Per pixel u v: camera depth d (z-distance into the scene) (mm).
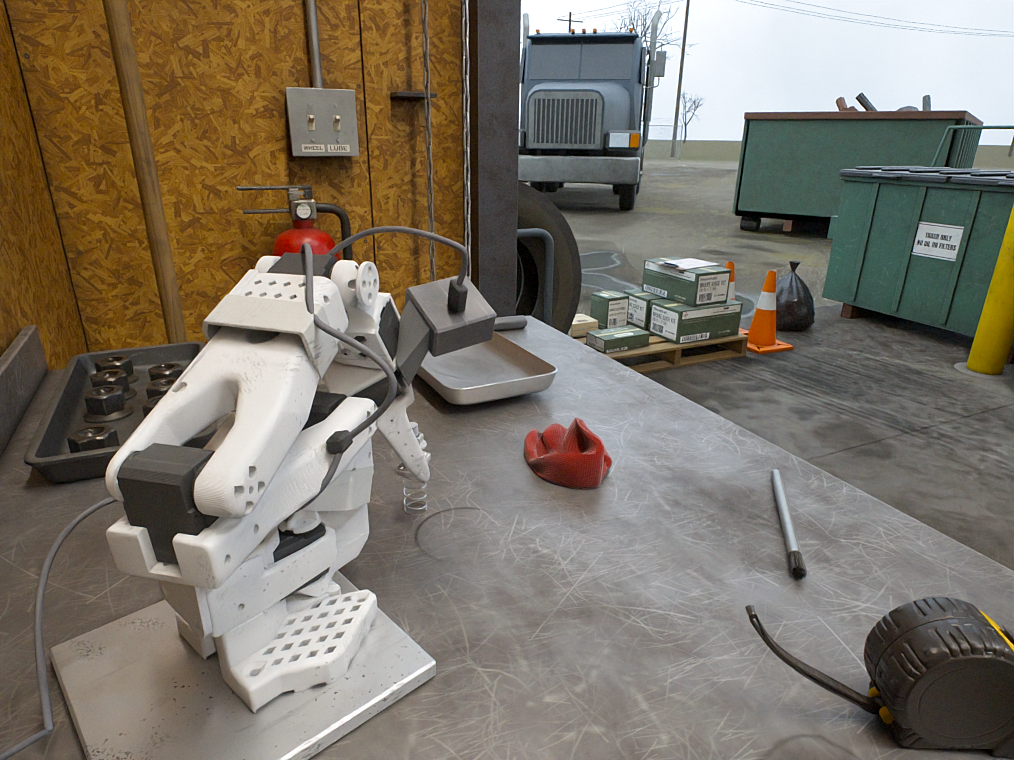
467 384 747
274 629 348
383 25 1198
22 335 741
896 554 471
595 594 425
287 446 279
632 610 411
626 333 3456
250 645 333
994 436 2763
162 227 911
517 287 3316
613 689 352
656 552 469
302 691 334
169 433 280
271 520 290
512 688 352
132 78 837
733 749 319
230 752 301
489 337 398
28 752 312
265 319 302
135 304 1177
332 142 1184
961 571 453
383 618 385
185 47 1080
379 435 645
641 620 403
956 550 476
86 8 1008
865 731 329
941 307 3934
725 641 387
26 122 982
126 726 313
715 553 469
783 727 331
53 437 590
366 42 1195
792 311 4158
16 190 862
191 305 1218
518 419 686
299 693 333
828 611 413
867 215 4266
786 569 453
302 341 305
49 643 378
